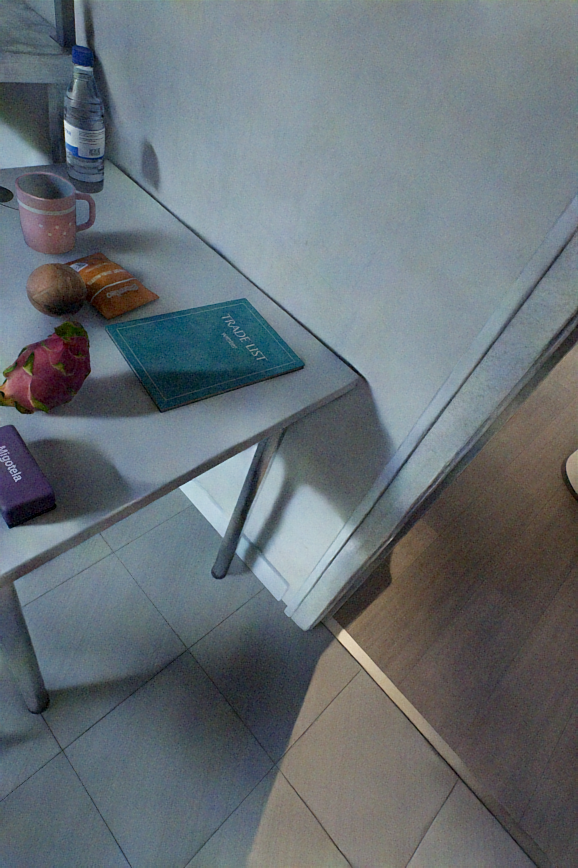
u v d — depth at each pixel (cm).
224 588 130.6
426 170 61.4
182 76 82.8
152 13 81.8
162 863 94.2
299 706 117.3
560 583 160.2
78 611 117.9
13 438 53.4
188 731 108.4
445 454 75.4
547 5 47.7
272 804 104.1
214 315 79.4
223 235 91.5
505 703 130.6
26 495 49.8
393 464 82.5
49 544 50.8
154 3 80.7
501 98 53.0
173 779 102.4
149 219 93.8
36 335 68.1
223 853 97.2
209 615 125.2
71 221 77.6
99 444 59.8
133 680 111.8
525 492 182.5
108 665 112.4
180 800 100.6
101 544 129.5
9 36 89.5
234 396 70.5
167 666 115.4
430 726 121.9
